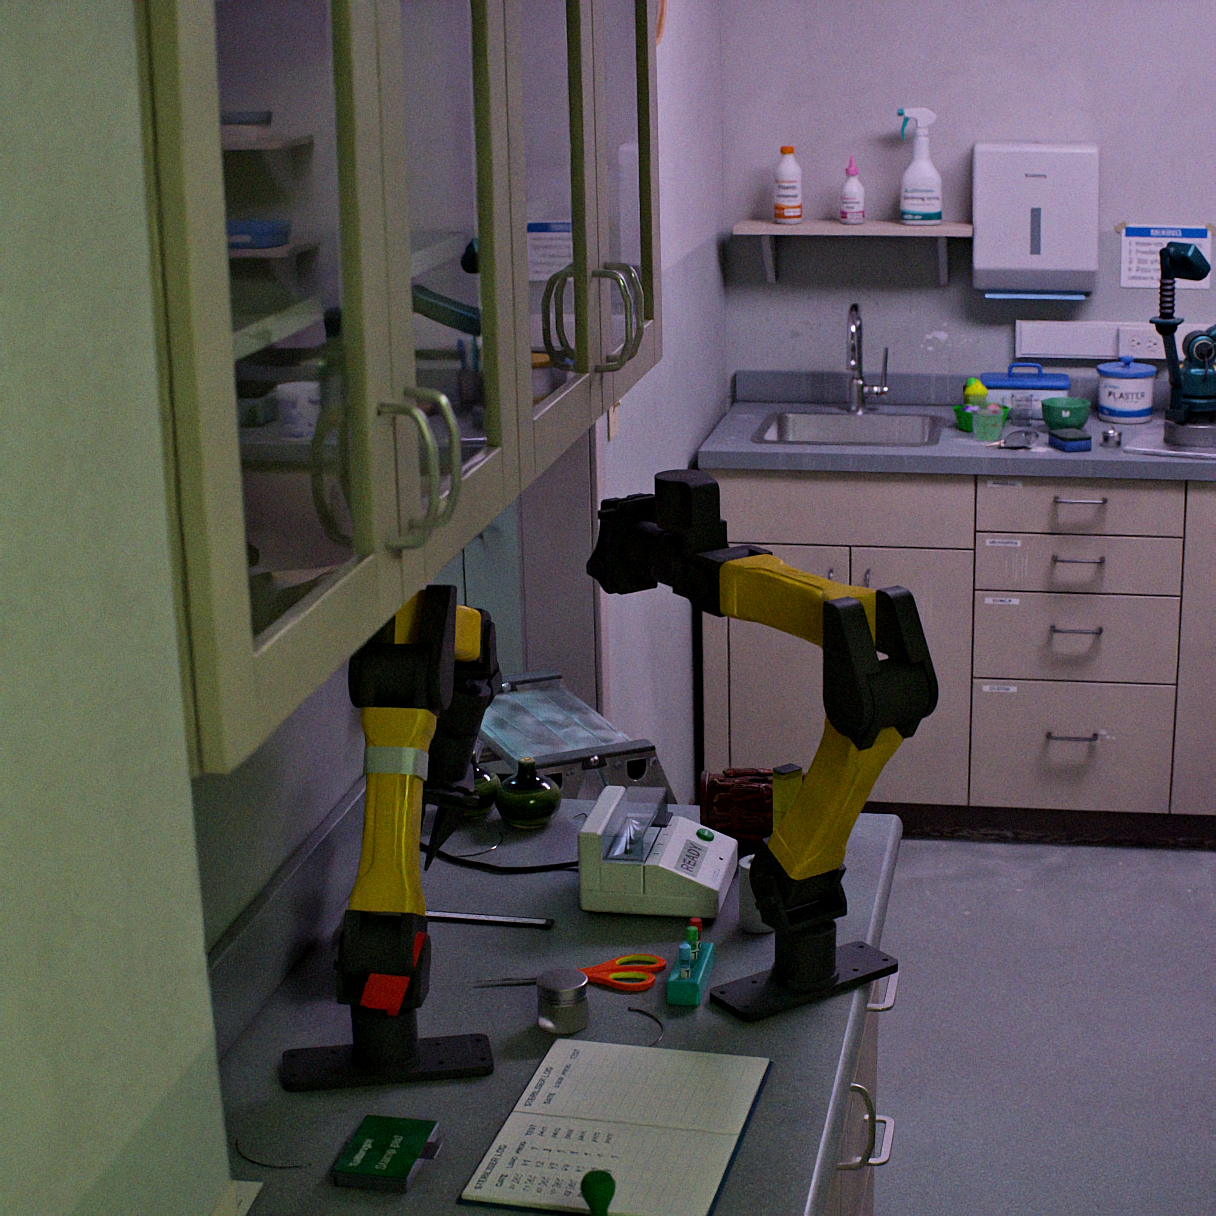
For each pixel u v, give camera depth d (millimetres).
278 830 2281
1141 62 4865
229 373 1209
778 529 4753
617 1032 2123
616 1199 1809
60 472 1013
